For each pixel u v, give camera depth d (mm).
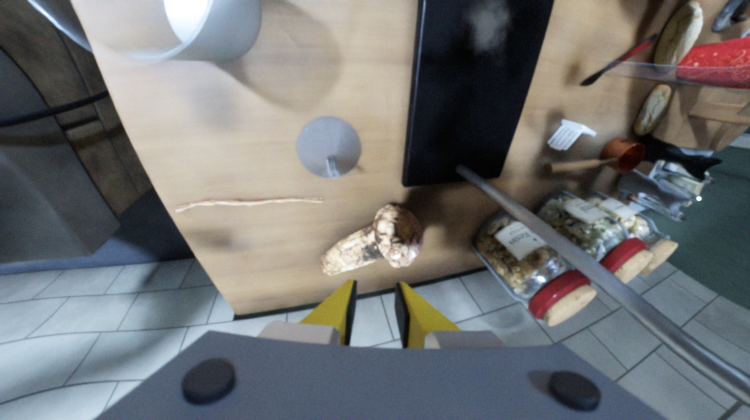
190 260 381
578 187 345
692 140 423
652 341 253
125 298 296
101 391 185
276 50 151
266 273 270
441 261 352
